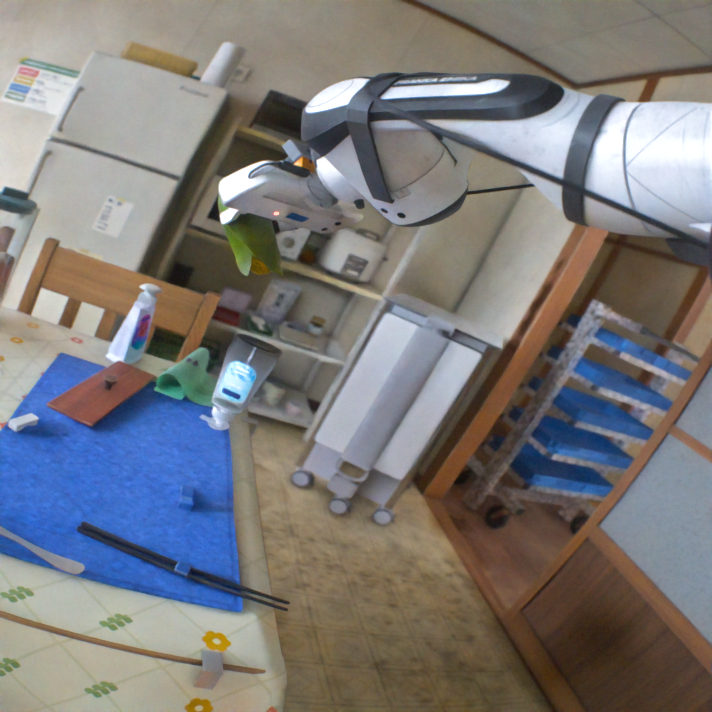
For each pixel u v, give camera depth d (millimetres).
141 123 1765
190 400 932
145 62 1800
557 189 366
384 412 1909
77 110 1692
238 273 2693
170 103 1758
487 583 1934
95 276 1098
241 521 660
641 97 2070
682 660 1039
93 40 2106
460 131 389
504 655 1502
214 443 822
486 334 2119
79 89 1628
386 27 2353
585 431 2845
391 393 1894
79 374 841
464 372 1842
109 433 717
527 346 2316
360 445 1947
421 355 1851
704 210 290
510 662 1471
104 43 2126
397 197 515
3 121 2159
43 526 483
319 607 1476
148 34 2156
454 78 390
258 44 2284
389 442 1938
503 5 2006
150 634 416
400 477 1947
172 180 1869
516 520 2604
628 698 1101
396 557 1906
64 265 1077
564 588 1547
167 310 1147
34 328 934
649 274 3384
